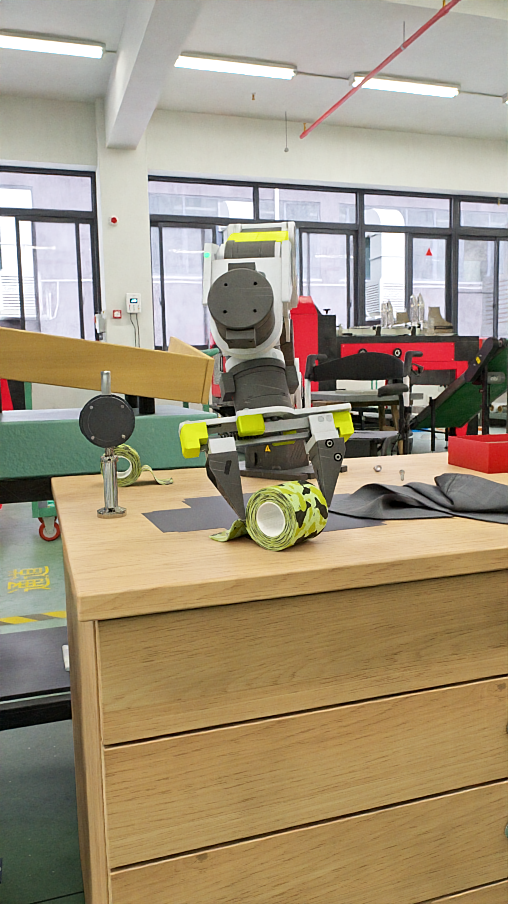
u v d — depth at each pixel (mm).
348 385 8716
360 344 6304
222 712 556
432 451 5986
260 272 652
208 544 636
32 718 1281
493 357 5293
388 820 615
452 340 6603
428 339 6524
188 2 4540
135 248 7600
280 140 8135
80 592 504
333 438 638
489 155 8989
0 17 5650
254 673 561
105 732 528
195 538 661
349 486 938
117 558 595
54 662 1443
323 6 4994
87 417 748
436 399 5918
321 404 4454
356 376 3118
